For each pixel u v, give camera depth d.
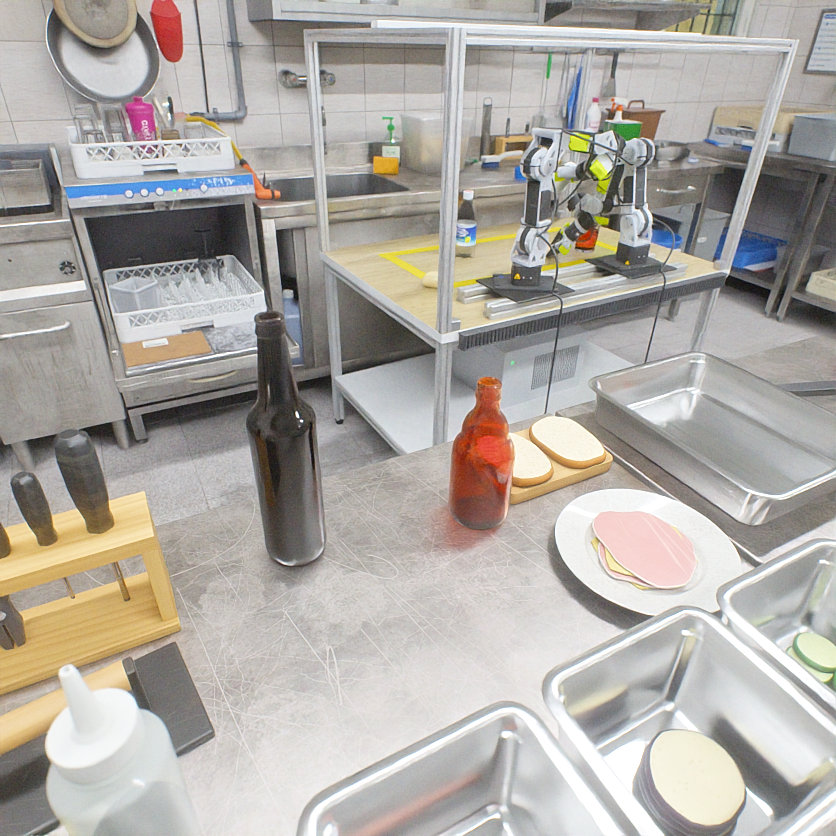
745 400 0.943
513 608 0.619
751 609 0.540
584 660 0.454
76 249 1.896
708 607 0.602
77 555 0.508
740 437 0.899
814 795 0.421
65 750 0.300
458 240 2.061
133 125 2.077
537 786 0.409
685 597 0.619
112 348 2.018
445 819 0.434
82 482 0.496
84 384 2.103
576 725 0.410
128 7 2.083
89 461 0.494
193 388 2.316
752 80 3.792
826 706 0.447
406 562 0.671
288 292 2.447
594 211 1.938
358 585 0.642
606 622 0.606
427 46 2.764
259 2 2.221
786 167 3.308
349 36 1.574
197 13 2.291
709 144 3.699
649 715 0.521
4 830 0.431
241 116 2.505
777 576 0.542
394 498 0.765
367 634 0.589
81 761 0.296
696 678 0.505
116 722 0.313
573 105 3.239
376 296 1.826
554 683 0.437
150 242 2.526
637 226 1.837
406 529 0.717
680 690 0.522
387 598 0.627
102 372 2.112
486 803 0.452
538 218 1.615
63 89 2.229
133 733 0.312
